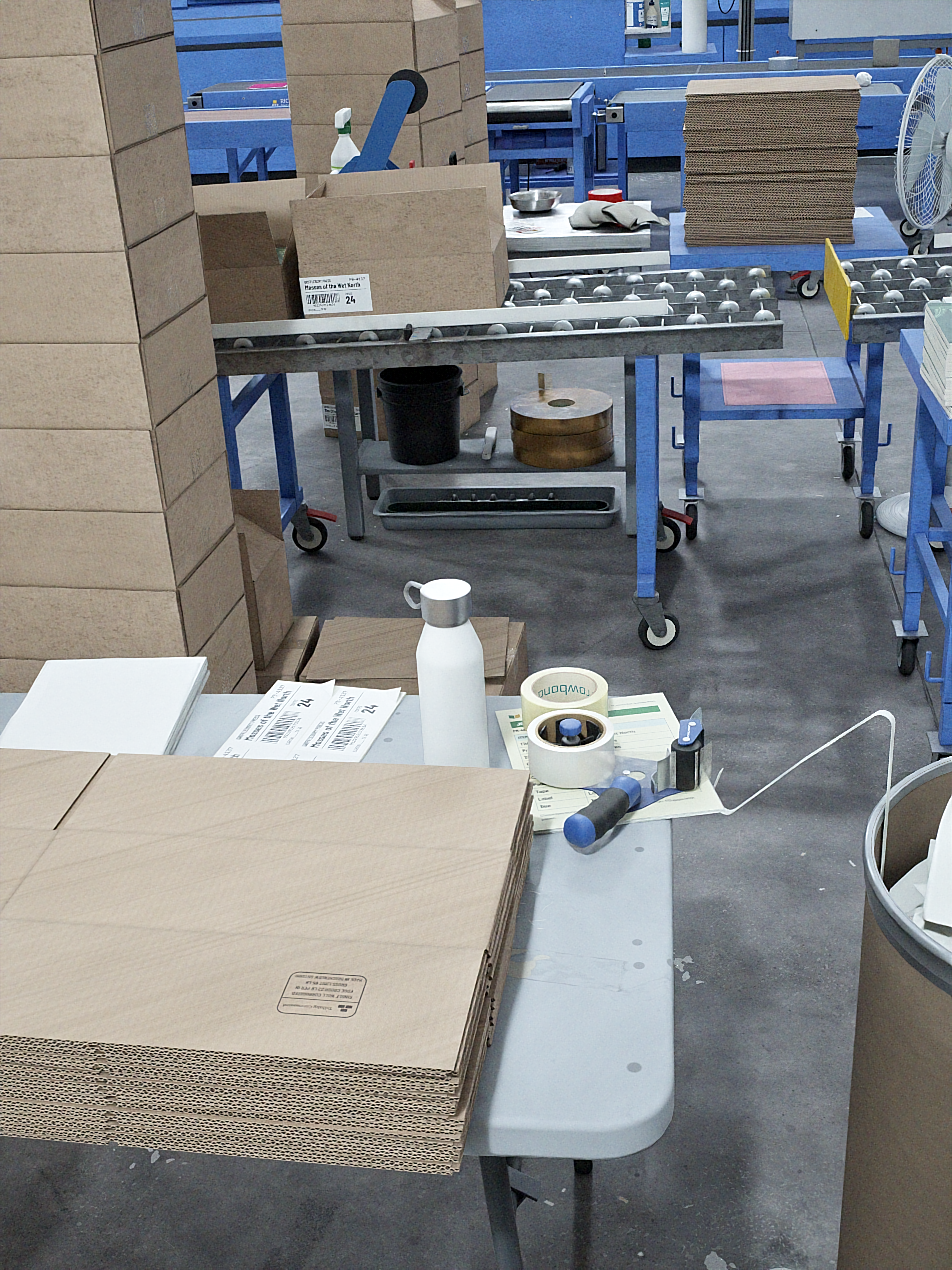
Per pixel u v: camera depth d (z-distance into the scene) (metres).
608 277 3.870
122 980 1.300
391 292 3.541
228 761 1.624
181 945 1.339
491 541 4.361
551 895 1.571
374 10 4.562
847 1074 2.357
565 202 8.957
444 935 1.332
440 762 1.718
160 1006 1.266
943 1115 1.557
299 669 3.390
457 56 4.817
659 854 1.627
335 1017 1.242
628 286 3.774
